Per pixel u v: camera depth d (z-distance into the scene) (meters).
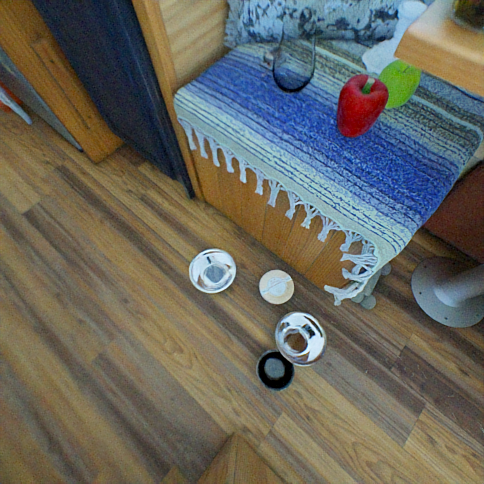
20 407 0.783
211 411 0.770
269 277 0.868
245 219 0.900
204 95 0.578
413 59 0.273
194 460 0.726
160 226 1.012
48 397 0.792
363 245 0.551
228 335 0.852
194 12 0.533
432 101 0.540
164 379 0.805
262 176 0.571
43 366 0.826
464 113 0.532
